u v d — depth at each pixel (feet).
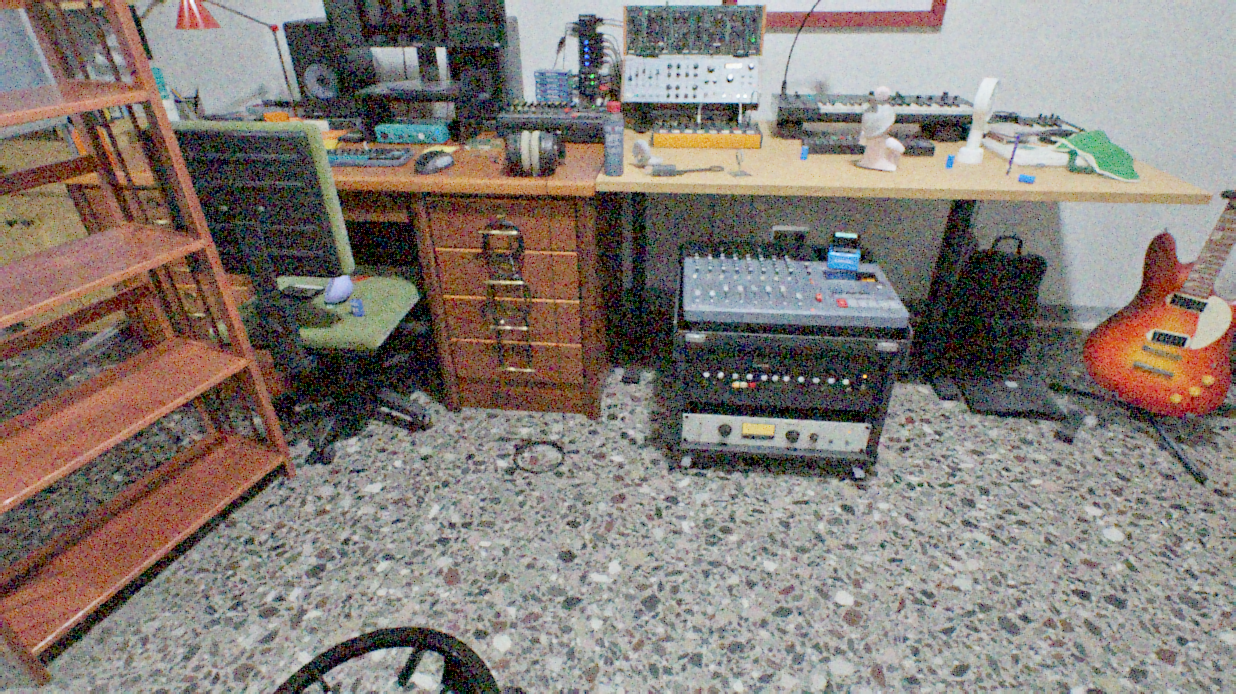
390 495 5.550
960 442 6.076
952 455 5.917
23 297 3.777
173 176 4.331
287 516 5.350
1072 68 6.672
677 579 4.758
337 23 6.067
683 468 5.806
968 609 4.510
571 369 6.198
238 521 5.308
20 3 4.035
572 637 4.356
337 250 4.870
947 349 7.309
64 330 4.593
